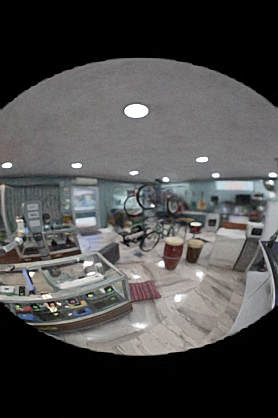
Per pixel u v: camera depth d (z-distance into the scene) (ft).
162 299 2.974
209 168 8.297
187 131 3.220
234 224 5.495
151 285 3.759
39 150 3.535
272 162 3.162
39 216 3.167
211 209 13.202
